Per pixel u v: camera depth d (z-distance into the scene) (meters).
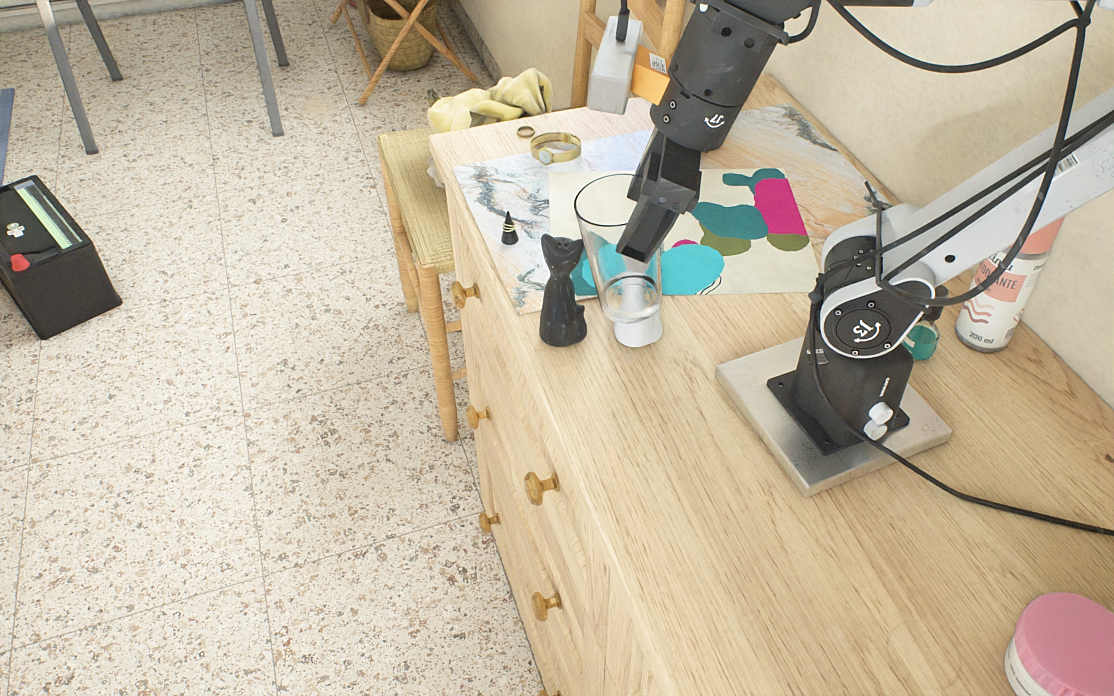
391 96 2.764
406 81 2.831
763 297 0.912
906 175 1.015
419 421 1.843
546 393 0.816
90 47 2.969
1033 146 0.616
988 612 0.666
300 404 1.873
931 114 0.952
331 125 2.643
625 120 1.150
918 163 0.991
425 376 1.933
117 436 1.807
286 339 2.008
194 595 1.560
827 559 0.697
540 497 0.886
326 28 3.083
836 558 0.698
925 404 0.791
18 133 2.595
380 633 1.513
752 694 0.621
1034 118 0.822
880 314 0.666
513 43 2.530
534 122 1.145
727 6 0.538
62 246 1.950
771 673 0.631
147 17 3.128
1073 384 0.831
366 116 2.680
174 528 1.655
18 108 2.692
